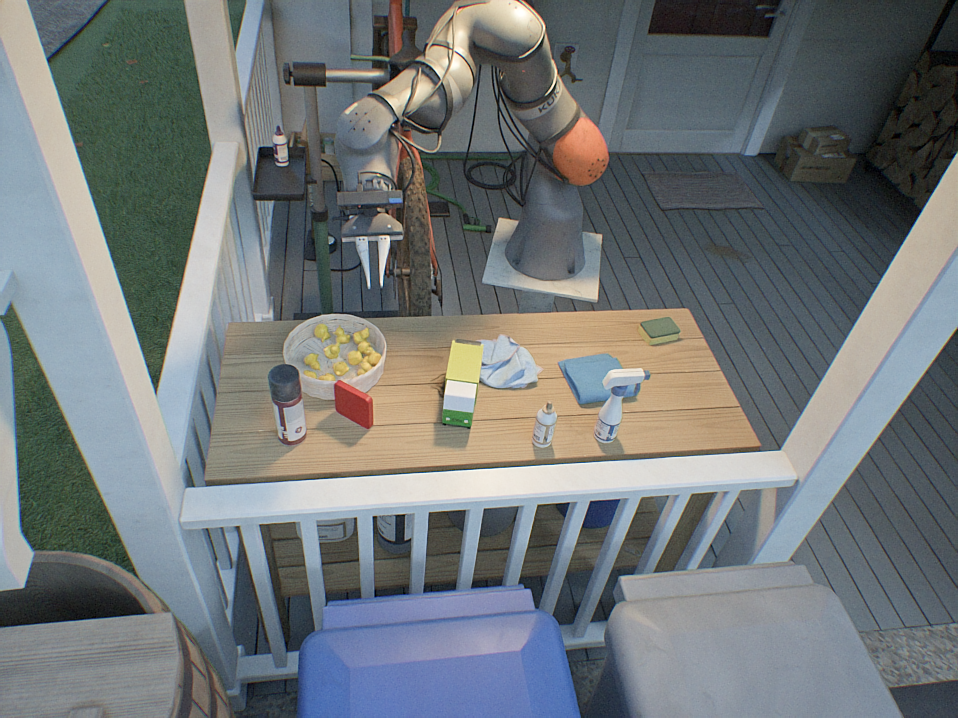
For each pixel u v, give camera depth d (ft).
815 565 8.230
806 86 14.391
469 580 5.881
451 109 4.977
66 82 15.202
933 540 8.605
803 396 10.182
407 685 4.076
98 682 3.239
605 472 5.210
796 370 10.559
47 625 3.402
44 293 3.278
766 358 10.694
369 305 10.846
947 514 8.898
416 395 5.825
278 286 10.996
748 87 14.274
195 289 6.289
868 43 13.958
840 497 8.954
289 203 12.692
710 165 14.804
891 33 13.867
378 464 5.306
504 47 4.994
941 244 3.968
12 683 3.208
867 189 14.595
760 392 10.170
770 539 5.819
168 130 14.116
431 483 5.022
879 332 4.462
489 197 13.272
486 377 5.943
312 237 11.665
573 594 7.737
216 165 7.759
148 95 15.081
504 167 14.035
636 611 4.540
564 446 5.566
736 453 5.462
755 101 14.469
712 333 11.006
